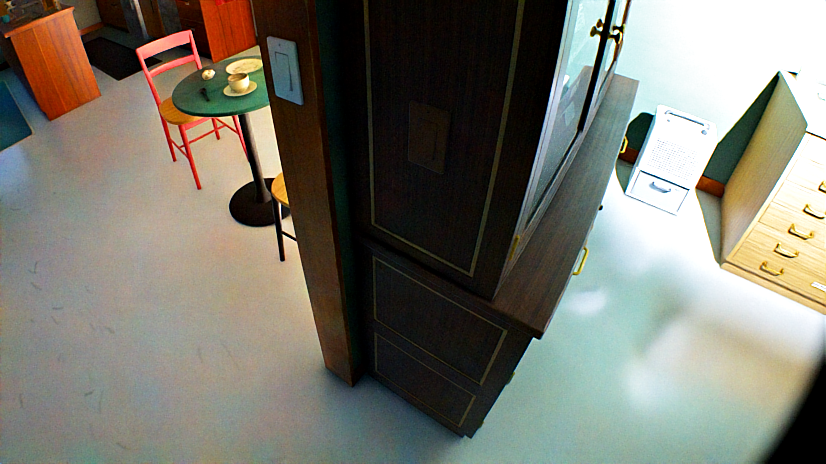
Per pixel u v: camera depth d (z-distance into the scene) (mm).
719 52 1642
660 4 1752
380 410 1280
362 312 1102
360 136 732
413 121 628
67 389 1315
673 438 1025
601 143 1095
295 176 836
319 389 1357
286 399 1328
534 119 489
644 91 2034
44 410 1230
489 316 741
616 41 849
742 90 1632
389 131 683
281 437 1213
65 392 1304
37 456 1077
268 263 1860
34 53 2942
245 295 1715
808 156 1081
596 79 919
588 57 715
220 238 2004
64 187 2423
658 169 1836
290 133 767
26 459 1060
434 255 763
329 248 898
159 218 2143
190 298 1705
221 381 1386
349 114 722
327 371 1415
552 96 474
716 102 1761
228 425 1246
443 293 803
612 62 1334
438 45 535
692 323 1367
